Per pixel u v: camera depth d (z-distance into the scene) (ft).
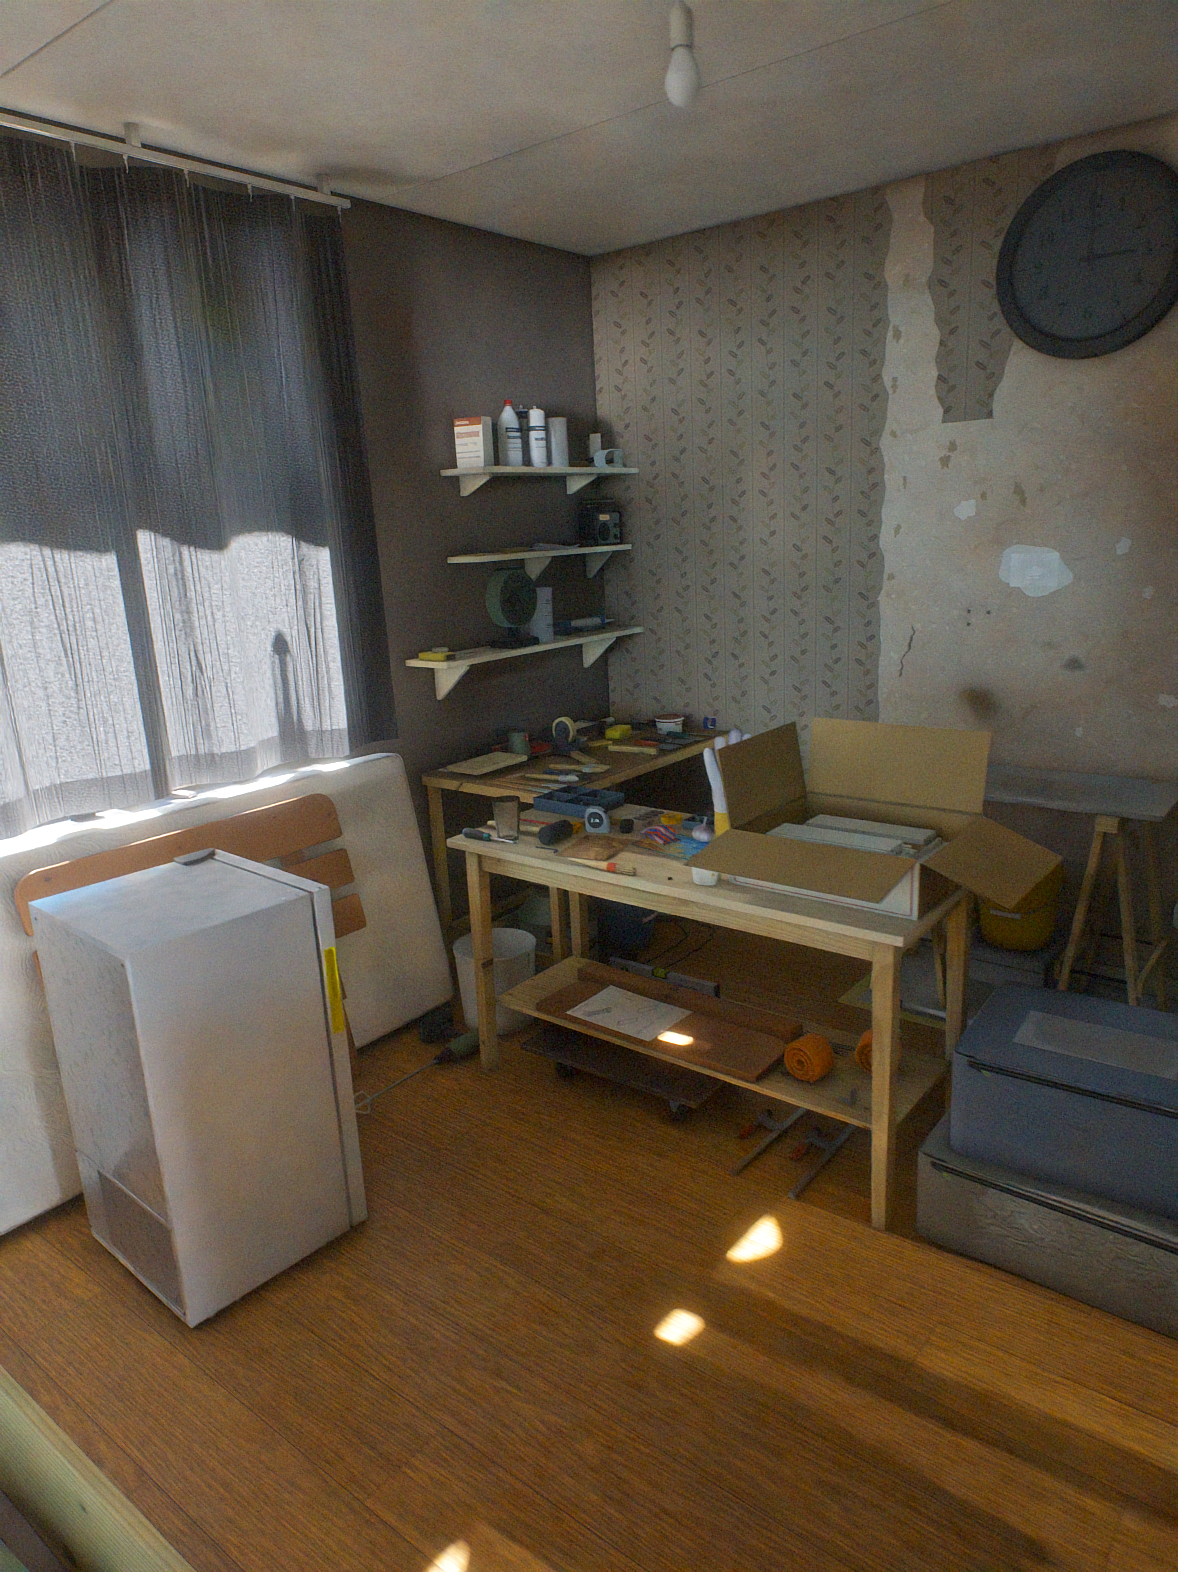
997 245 10.633
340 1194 7.955
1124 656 10.752
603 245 13.119
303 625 10.480
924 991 11.638
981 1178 7.316
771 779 8.701
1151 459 10.210
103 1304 7.470
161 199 8.720
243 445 9.823
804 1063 8.490
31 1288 7.667
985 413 11.063
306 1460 6.133
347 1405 6.505
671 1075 9.352
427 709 12.367
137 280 8.808
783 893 7.997
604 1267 7.595
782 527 12.810
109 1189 7.625
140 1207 7.353
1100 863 11.360
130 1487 6.014
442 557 12.267
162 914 7.108
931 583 11.825
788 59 7.964
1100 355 10.230
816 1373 6.573
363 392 11.113
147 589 9.399
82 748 8.929
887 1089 7.557
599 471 13.253
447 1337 7.011
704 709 14.122
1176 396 9.965
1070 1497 5.678
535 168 10.140
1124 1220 6.756
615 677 14.949
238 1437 6.313
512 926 13.959
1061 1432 6.075
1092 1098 6.843
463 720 12.855
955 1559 5.375
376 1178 8.768
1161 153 9.615
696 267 12.750
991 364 10.918
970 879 7.187
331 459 10.655
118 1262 7.899
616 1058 9.706
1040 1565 5.324
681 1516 5.678
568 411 13.685
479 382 12.396
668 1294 7.301
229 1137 7.162
